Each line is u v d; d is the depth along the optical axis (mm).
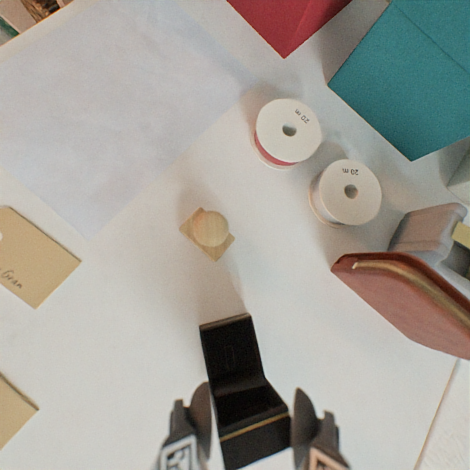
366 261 200
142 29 260
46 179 219
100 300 210
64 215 216
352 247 259
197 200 239
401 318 214
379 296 210
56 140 226
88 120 234
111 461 193
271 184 255
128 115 242
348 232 261
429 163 295
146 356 209
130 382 203
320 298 243
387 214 273
